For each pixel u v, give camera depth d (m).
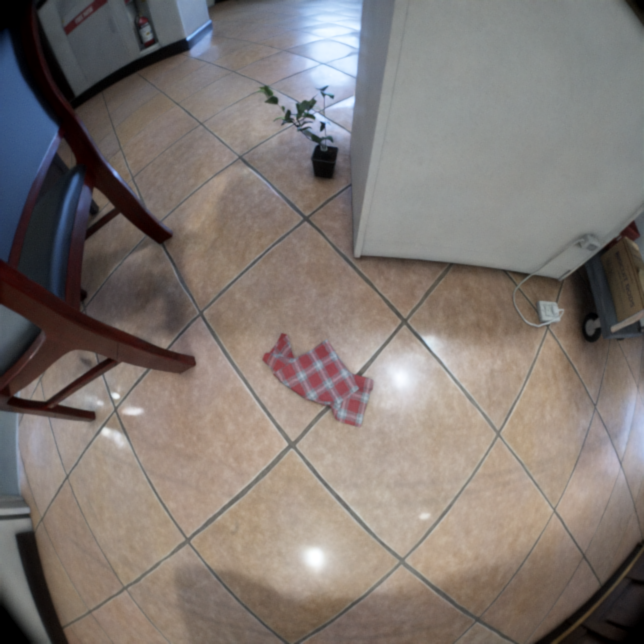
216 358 0.696
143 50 1.350
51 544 0.382
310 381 0.669
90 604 0.329
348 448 0.633
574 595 0.358
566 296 0.790
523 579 0.458
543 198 0.460
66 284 0.311
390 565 0.526
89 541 0.452
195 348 0.703
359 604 0.483
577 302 0.784
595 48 0.108
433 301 0.762
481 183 0.474
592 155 0.294
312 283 0.771
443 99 0.322
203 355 0.697
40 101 0.174
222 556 0.519
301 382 0.666
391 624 0.453
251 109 1.073
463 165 0.441
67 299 0.308
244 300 0.751
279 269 0.783
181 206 0.868
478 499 0.578
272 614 0.463
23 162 0.167
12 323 0.229
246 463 0.612
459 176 0.470
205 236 0.822
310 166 0.925
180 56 1.527
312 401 0.669
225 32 1.692
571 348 0.720
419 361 0.705
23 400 0.313
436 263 0.804
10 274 0.145
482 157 0.412
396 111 0.360
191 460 0.604
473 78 0.272
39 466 0.500
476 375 0.693
